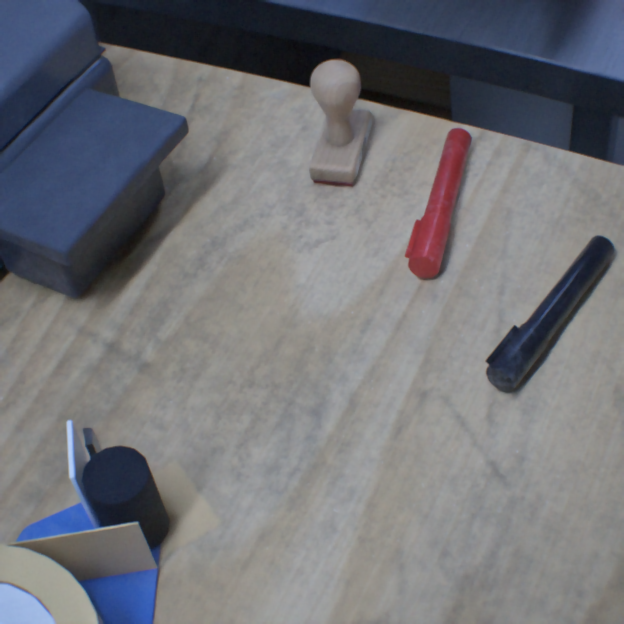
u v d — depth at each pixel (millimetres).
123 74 816
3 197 635
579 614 518
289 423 605
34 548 517
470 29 881
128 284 680
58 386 635
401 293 657
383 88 1791
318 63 1841
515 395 604
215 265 684
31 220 621
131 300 672
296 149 745
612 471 567
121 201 635
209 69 810
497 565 540
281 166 735
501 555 543
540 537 547
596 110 864
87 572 543
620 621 513
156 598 544
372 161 731
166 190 730
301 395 616
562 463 573
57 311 671
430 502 566
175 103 788
